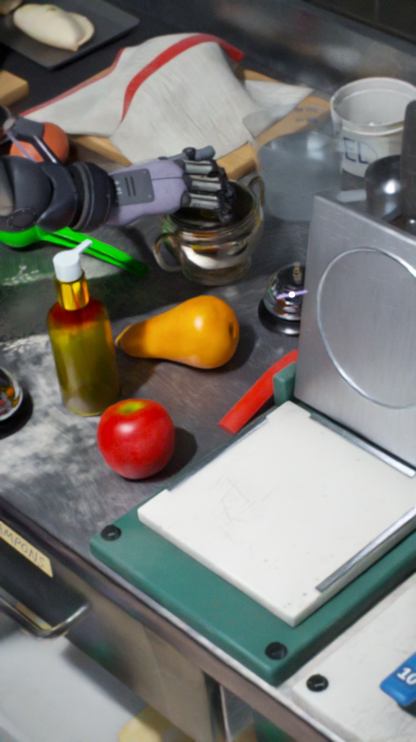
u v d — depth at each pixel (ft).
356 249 4.640
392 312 4.634
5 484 5.057
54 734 7.182
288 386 5.031
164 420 4.929
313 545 4.589
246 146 6.241
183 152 5.352
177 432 5.161
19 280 5.838
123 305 5.673
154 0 7.102
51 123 6.264
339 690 4.261
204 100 6.248
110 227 6.030
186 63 6.283
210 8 6.849
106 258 5.830
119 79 6.351
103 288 5.757
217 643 4.466
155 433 4.898
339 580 4.491
